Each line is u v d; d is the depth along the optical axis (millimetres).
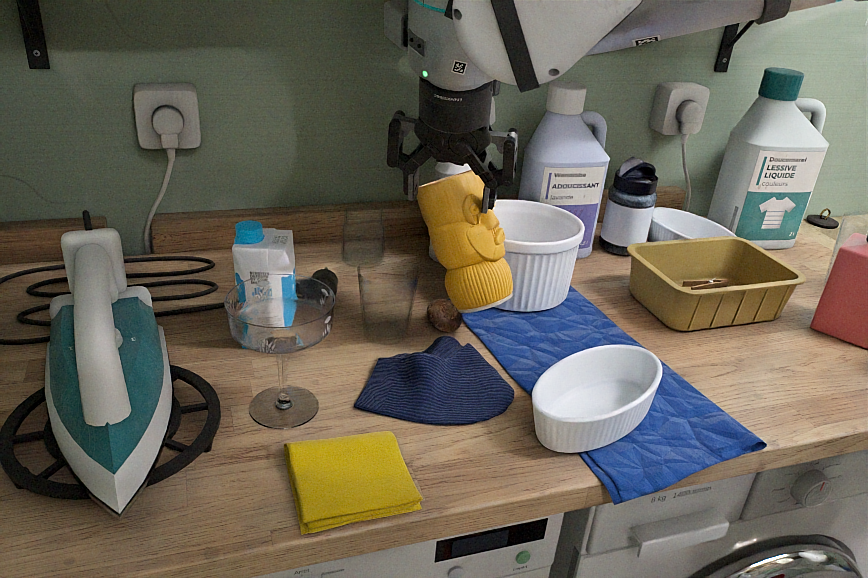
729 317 969
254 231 796
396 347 880
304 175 1112
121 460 597
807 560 940
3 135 953
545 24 476
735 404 825
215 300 948
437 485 677
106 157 1006
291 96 1046
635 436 758
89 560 575
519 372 846
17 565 566
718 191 1221
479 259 833
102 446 594
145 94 943
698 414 798
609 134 1249
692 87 1206
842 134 1418
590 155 1055
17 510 615
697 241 1063
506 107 1161
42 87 940
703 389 847
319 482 659
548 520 773
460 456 714
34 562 570
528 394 814
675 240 1058
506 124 1176
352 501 640
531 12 474
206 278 999
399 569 735
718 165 1358
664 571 903
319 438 723
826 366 911
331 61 1040
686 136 1226
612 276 1095
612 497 686
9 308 895
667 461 724
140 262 1027
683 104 1208
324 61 1037
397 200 1180
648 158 1300
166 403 684
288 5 984
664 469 714
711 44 1224
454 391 797
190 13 952
